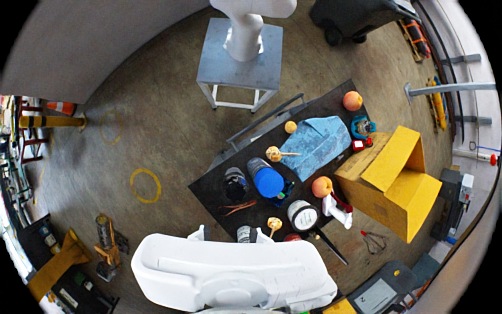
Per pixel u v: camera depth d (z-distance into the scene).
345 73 1.504
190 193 1.470
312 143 0.544
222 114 1.416
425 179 0.338
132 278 1.521
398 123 1.703
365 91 1.563
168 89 1.323
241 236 0.495
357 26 0.956
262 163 0.424
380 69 1.561
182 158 1.421
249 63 0.642
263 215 0.558
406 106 1.703
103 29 0.640
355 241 1.856
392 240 2.090
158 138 1.369
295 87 1.460
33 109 0.727
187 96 1.356
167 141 1.384
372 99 1.589
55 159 1.154
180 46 1.274
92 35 0.592
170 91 1.328
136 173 1.378
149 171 1.394
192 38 1.276
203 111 1.392
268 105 1.453
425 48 1.223
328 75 1.483
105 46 0.822
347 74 1.508
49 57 0.320
